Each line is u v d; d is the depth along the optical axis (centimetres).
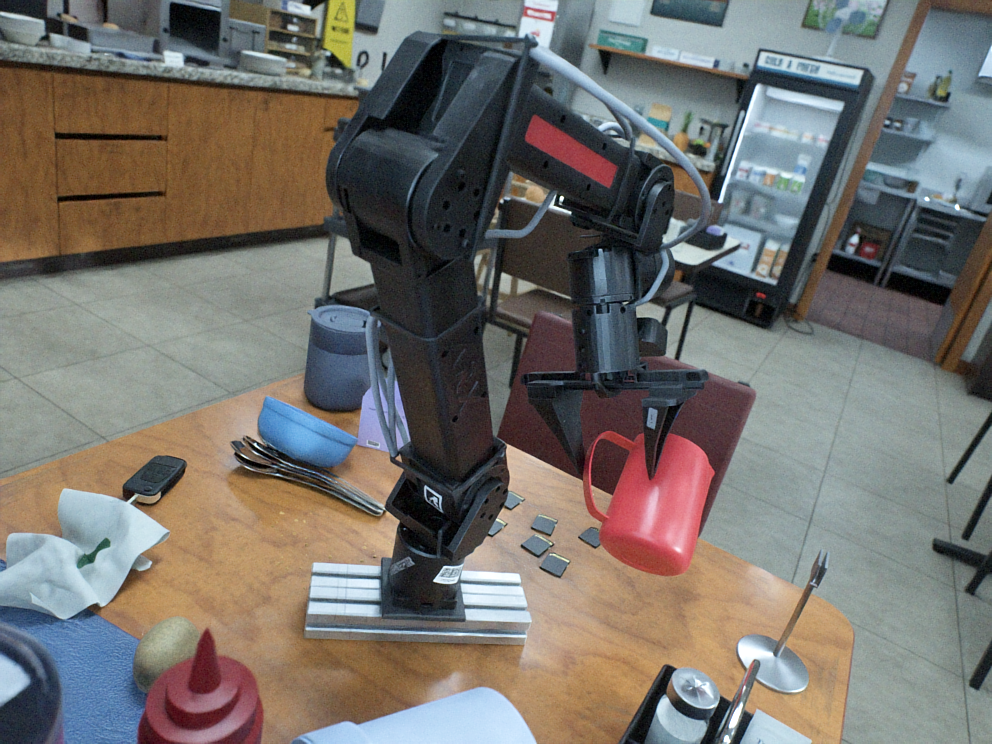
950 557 234.8
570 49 490.9
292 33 383.3
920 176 678.4
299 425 72.0
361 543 68.7
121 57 283.3
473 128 35.7
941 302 661.7
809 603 74.4
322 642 56.7
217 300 306.6
